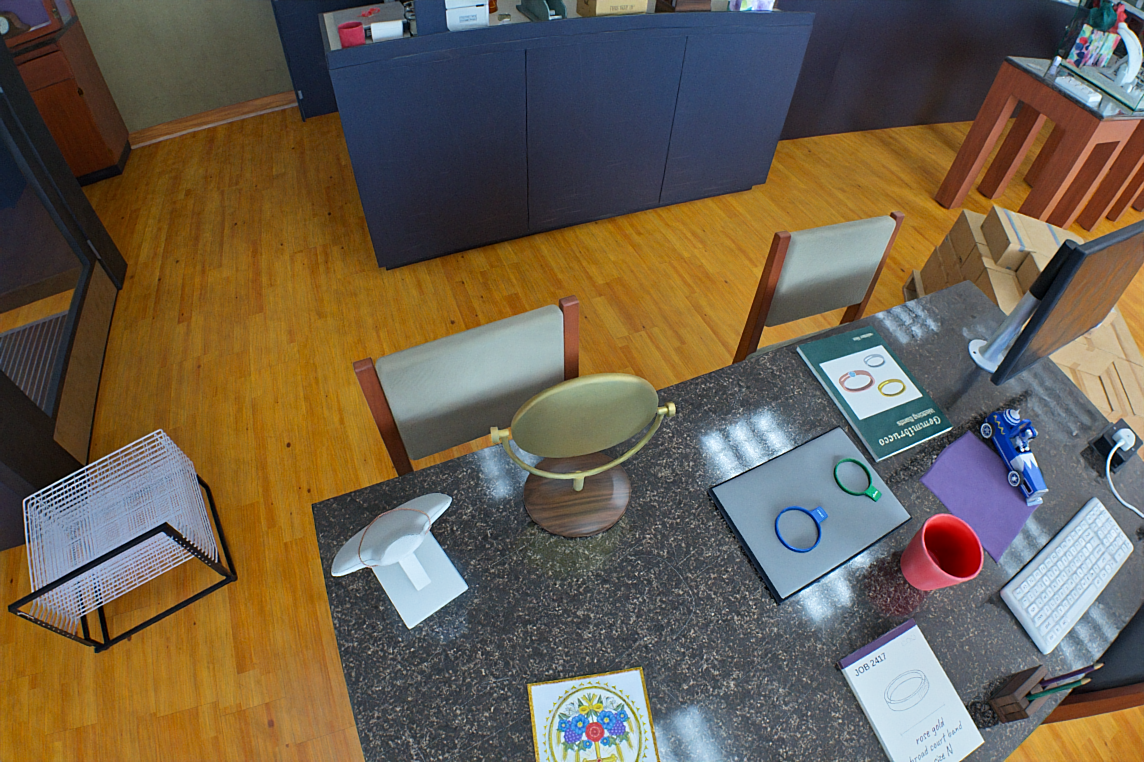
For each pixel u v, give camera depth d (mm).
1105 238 699
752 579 786
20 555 1371
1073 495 885
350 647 694
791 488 869
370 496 841
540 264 2345
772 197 2795
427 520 631
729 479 879
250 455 1688
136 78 2716
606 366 2005
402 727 635
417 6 1527
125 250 2327
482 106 1854
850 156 3183
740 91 2241
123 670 1221
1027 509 865
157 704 1182
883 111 3370
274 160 2844
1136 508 865
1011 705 619
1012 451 903
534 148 2072
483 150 1989
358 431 1775
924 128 3613
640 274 2336
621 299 2232
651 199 2521
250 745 1158
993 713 649
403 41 1575
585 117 2056
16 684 1130
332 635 1361
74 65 2251
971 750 610
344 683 1285
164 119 2972
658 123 2211
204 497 1579
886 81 3167
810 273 1283
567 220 2414
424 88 1719
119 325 2018
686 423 961
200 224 2461
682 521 843
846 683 688
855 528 826
